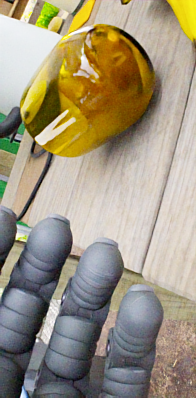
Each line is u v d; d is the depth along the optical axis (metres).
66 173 0.355
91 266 0.090
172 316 0.592
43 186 0.425
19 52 0.428
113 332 0.087
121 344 0.083
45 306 0.103
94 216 0.258
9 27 0.429
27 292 0.101
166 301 0.584
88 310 0.097
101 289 0.092
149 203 0.195
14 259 0.469
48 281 0.101
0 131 0.442
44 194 0.409
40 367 0.099
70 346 0.094
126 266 0.200
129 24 0.326
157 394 1.096
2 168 1.747
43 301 0.102
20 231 2.736
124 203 0.222
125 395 0.082
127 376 0.083
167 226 0.173
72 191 0.324
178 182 0.176
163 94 0.219
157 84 0.231
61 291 0.500
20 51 0.428
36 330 0.102
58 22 2.398
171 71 0.218
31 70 0.437
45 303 0.103
